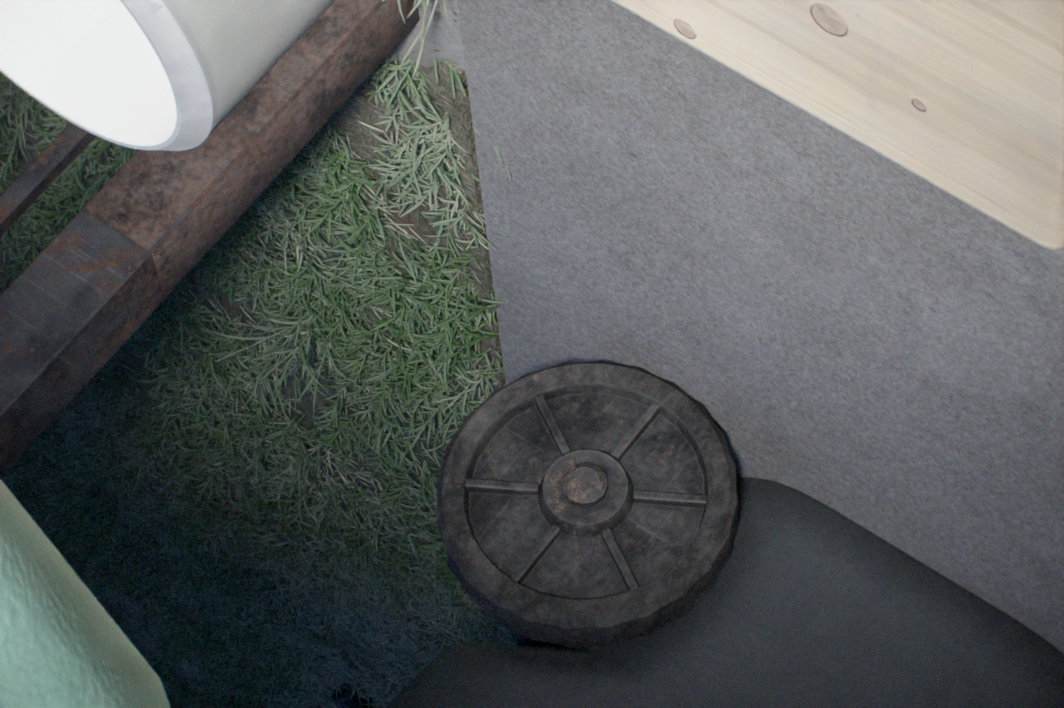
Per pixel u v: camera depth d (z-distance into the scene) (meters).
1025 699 2.348
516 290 2.522
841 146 1.985
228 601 3.929
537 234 2.407
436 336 2.646
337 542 3.383
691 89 2.057
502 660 2.385
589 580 2.378
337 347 2.876
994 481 2.220
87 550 4.133
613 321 2.442
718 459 2.409
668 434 2.441
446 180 2.421
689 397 2.444
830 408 2.305
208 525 3.649
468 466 2.429
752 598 2.400
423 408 2.888
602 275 2.387
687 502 2.398
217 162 2.119
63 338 2.055
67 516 4.137
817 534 2.430
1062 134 0.353
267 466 3.355
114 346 2.115
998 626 2.376
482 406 2.452
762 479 2.490
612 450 2.436
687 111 2.085
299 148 2.193
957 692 2.345
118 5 0.286
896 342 2.150
